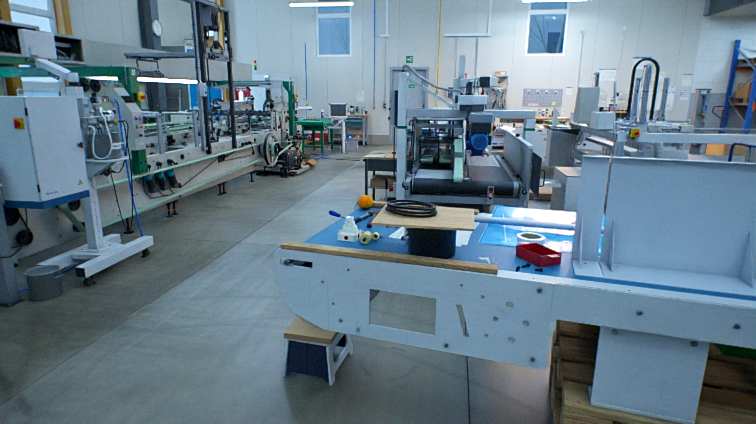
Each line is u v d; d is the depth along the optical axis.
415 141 4.618
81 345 2.681
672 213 1.538
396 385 2.336
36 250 3.678
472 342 1.571
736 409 1.515
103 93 8.847
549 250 1.666
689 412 1.431
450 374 2.432
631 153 4.591
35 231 3.662
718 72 11.639
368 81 13.040
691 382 1.410
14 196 3.106
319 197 6.554
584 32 11.853
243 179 7.872
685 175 1.502
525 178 3.965
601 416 1.492
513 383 2.360
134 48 6.704
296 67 13.268
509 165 5.006
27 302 3.221
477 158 5.349
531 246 1.722
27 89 7.302
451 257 1.682
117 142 3.638
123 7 9.323
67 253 3.708
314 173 8.521
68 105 3.252
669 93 11.904
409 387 2.321
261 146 7.760
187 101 10.640
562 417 1.554
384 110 13.154
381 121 13.237
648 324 1.376
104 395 2.241
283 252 1.740
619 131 4.519
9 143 3.019
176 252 4.252
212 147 6.305
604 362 1.482
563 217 2.208
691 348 1.389
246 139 7.333
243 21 13.207
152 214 5.568
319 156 10.834
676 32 11.584
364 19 12.679
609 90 12.124
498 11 12.111
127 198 4.689
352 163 9.786
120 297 3.311
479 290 1.523
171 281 3.599
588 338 1.979
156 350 2.635
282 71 13.357
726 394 1.583
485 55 12.404
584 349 1.857
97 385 2.317
